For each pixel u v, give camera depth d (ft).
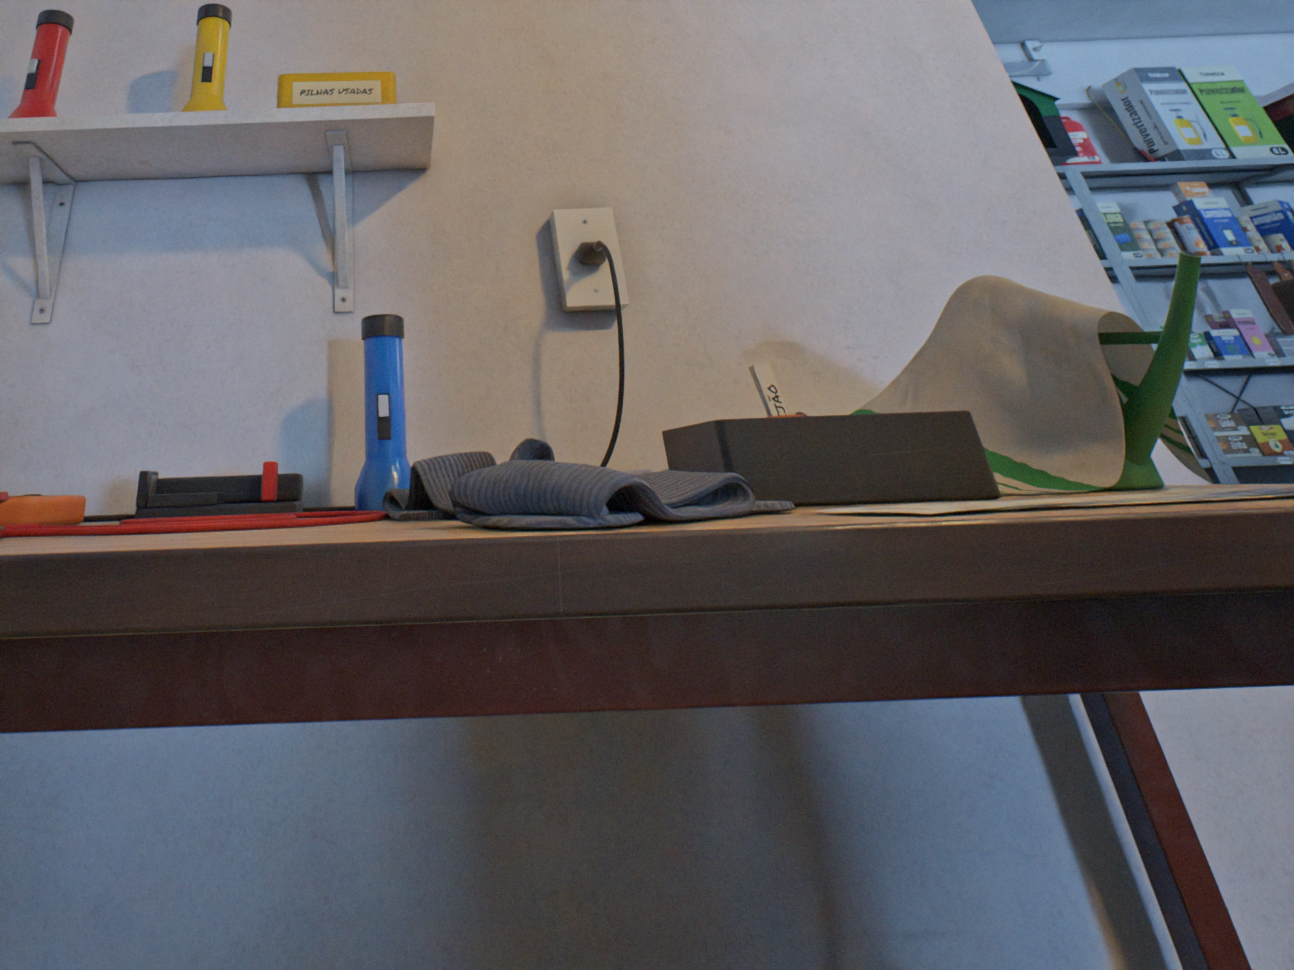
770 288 3.241
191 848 2.418
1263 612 1.128
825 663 1.109
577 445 2.961
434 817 2.442
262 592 1.105
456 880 2.370
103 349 3.173
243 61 3.847
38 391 3.098
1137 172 12.971
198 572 1.118
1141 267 12.278
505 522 1.235
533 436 2.980
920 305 3.194
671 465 2.095
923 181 3.461
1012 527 1.125
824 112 3.642
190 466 2.952
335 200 3.237
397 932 2.316
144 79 3.807
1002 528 1.125
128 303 3.264
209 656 1.128
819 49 3.813
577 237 3.250
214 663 1.124
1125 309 12.642
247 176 3.540
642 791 2.463
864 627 1.129
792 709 2.556
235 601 1.100
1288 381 12.052
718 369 3.087
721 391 3.046
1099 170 12.520
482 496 1.356
